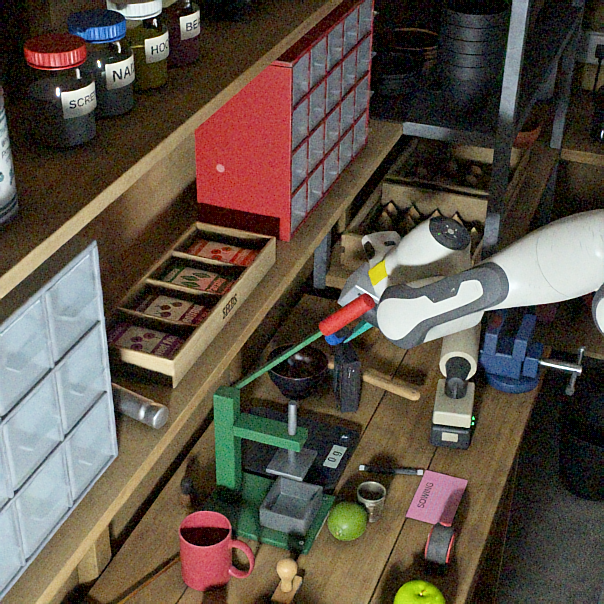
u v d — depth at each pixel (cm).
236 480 185.1
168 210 180.7
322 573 176.3
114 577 175.0
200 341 149.1
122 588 173.1
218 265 164.1
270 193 173.0
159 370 143.4
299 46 165.8
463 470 197.3
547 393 364.5
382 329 168.6
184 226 188.0
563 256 145.9
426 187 269.1
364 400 213.9
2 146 98.4
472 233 256.2
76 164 113.0
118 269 168.4
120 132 119.7
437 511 188.1
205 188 177.0
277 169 170.2
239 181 173.9
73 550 119.7
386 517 187.1
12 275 96.0
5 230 101.3
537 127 294.1
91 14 120.3
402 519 186.7
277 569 168.3
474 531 184.5
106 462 130.9
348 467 197.6
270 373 209.9
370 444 203.0
